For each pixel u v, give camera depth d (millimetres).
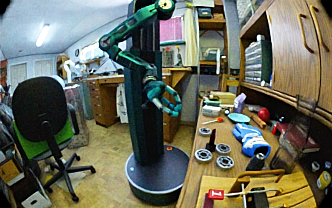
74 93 1060
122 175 869
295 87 180
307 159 116
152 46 623
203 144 333
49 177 545
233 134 373
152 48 626
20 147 231
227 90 1181
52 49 2288
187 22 1391
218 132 399
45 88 381
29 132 283
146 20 424
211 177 185
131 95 600
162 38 1635
